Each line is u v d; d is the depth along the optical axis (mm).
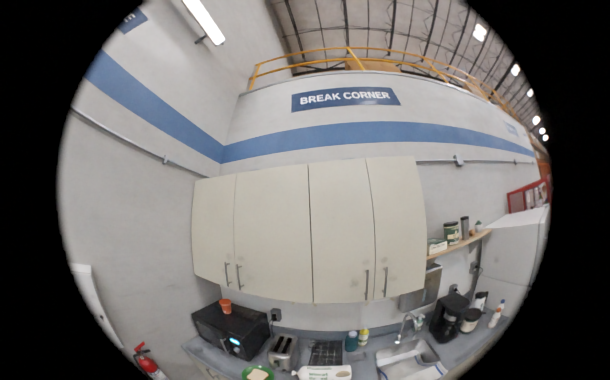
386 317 637
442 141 849
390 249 556
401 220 576
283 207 715
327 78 1267
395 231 571
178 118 714
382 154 953
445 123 870
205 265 730
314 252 630
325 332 684
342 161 708
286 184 741
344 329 679
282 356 385
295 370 338
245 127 1302
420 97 990
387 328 584
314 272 605
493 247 336
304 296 580
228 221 765
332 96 1175
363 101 1096
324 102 1173
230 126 1368
